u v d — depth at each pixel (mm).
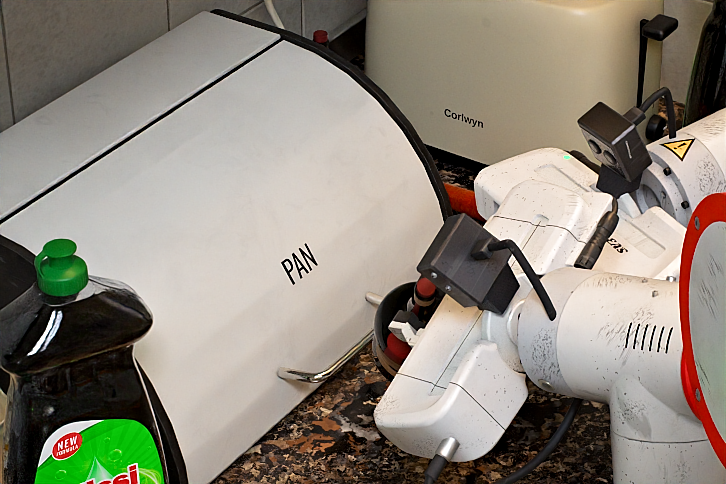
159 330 1342
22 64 1537
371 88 1568
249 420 1405
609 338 1085
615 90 1669
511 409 1185
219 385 1372
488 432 1175
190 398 1350
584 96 1658
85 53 1602
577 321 1108
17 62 1531
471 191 1694
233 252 1410
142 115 1481
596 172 1404
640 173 1333
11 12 1506
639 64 1692
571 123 1674
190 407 1349
